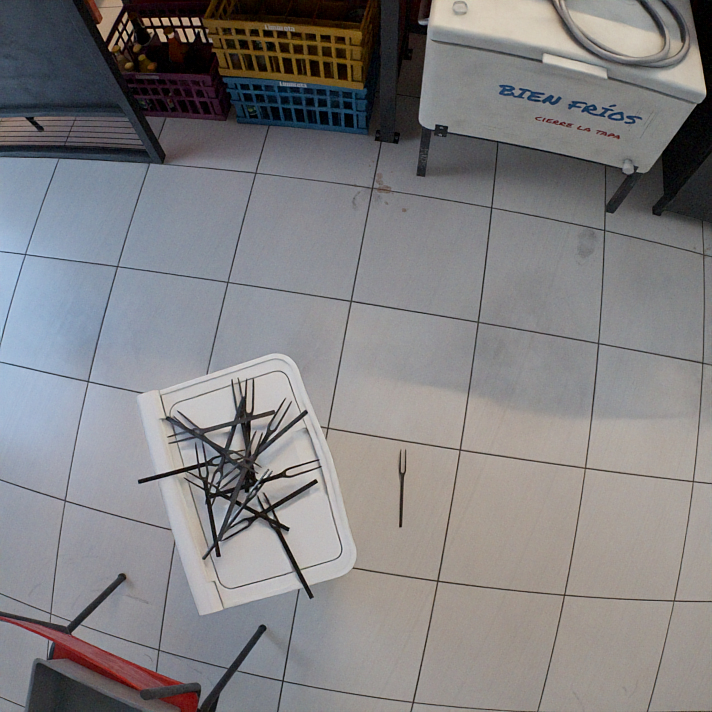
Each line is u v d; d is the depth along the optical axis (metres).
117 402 1.726
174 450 1.131
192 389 1.155
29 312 1.794
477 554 1.615
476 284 1.779
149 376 1.741
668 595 1.566
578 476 1.653
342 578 1.610
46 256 1.834
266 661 1.562
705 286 1.765
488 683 1.533
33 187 1.893
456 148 1.877
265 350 1.750
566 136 1.475
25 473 1.684
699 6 1.426
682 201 1.666
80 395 1.733
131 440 1.701
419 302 1.770
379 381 1.724
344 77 1.652
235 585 1.075
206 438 1.115
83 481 1.677
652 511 1.623
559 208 1.827
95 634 1.577
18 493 1.671
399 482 1.663
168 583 1.614
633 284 1.770
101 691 1.020
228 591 1.072
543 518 1.631
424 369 1.729
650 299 1.759
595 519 1.625
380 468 1.673
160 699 1.127
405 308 1.767
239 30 1.671
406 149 1.879
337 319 1.765
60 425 1.714
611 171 1.854
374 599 1.596
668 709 1.482
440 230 1.817
